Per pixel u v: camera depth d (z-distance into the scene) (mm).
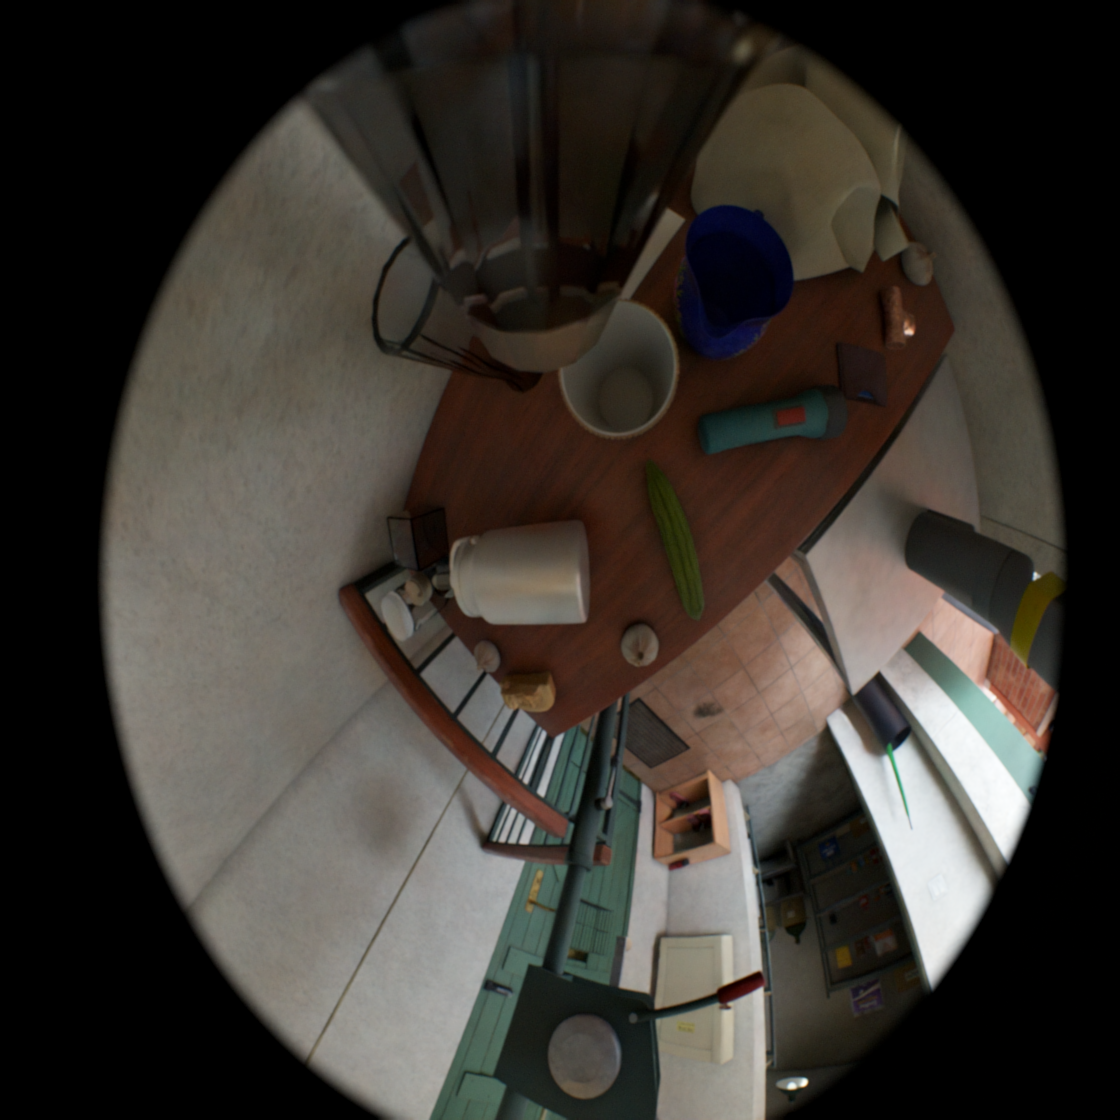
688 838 1413
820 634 426
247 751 175
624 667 389
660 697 1384
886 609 232
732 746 1387
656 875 1233
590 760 574
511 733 1279
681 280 137
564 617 239
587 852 380
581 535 250
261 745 219
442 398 314
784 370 193
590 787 503
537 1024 110
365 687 704
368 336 154
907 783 416
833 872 1130
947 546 111
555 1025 109
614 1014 118
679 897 1089
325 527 247
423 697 381
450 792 858
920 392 117
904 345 93
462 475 350
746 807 1594
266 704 222
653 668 375
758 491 251
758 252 104
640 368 236
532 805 408
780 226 95
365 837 497
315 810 407
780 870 1514
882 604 234
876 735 674
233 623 126
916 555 170
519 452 316
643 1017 105
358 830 493
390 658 367
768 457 234
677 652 354
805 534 246
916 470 153
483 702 1265
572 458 302
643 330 166
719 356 178
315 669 361
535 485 327
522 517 348
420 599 272
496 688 1382
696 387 234
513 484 334
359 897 349
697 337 167
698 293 123
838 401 148
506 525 359
